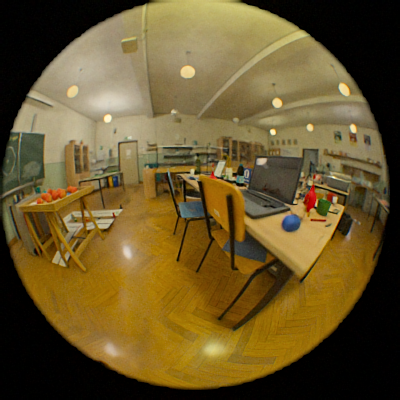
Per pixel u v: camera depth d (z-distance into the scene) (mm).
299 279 568
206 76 2059
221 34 628
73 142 2159
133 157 4821
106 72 1149
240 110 4048
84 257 780
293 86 1490
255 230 283
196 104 3814
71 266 585
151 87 2391
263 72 1465
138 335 278
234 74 1822
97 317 277
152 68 1570
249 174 786
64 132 1778
